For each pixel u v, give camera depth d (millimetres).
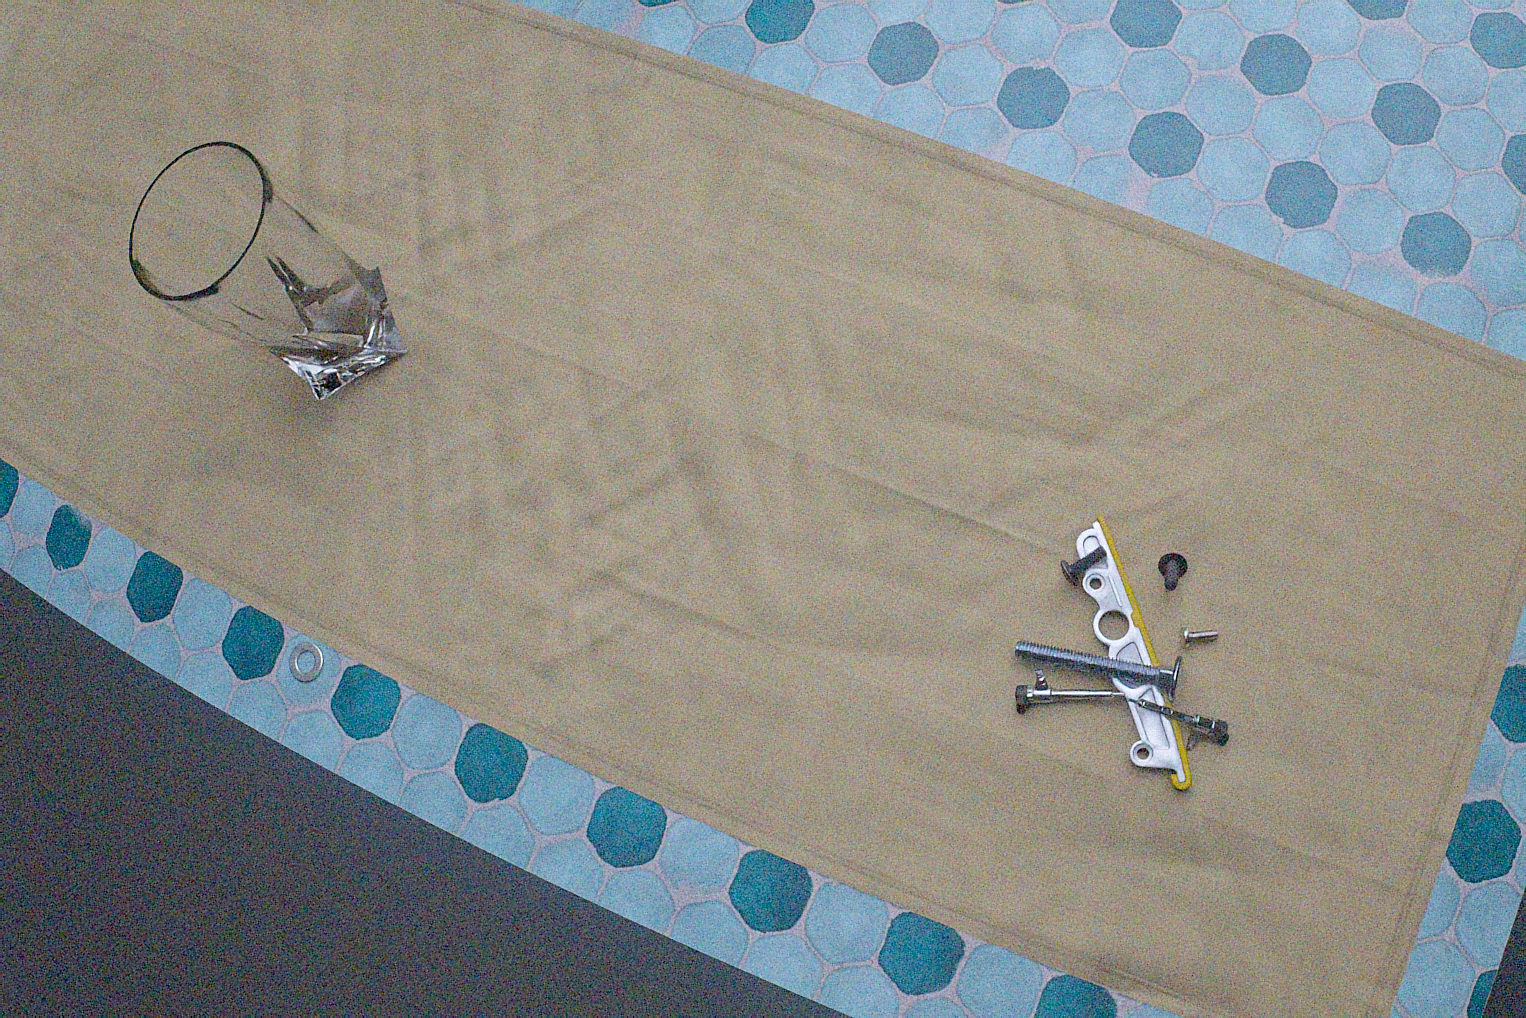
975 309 633
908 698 590
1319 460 623
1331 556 613
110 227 625
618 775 576
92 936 247
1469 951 576
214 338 613
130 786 375
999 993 563
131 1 659
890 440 616
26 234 622
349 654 581
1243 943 572
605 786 575
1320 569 612
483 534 597
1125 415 624
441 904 441
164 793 390
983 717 589
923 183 647
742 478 609
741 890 568
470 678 582
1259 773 589
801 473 611
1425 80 674
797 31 665
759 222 638
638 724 581
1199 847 581
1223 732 579
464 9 661
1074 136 657
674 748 580
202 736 499
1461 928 578
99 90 644
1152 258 643
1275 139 662
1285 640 603
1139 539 611
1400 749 594
